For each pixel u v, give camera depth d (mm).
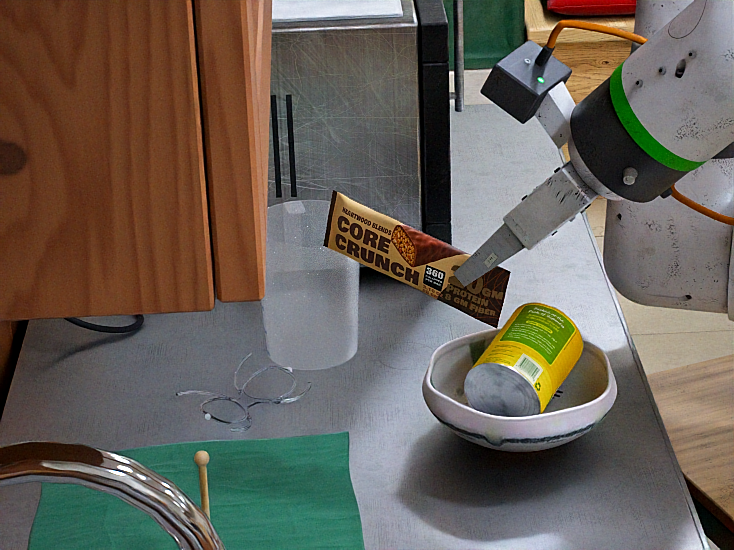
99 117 650
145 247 673
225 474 1645
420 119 1934
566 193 1483
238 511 1589
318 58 1896
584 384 1721
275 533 1556
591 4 4215
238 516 1582
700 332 3807
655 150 1422
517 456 1658
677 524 1550
